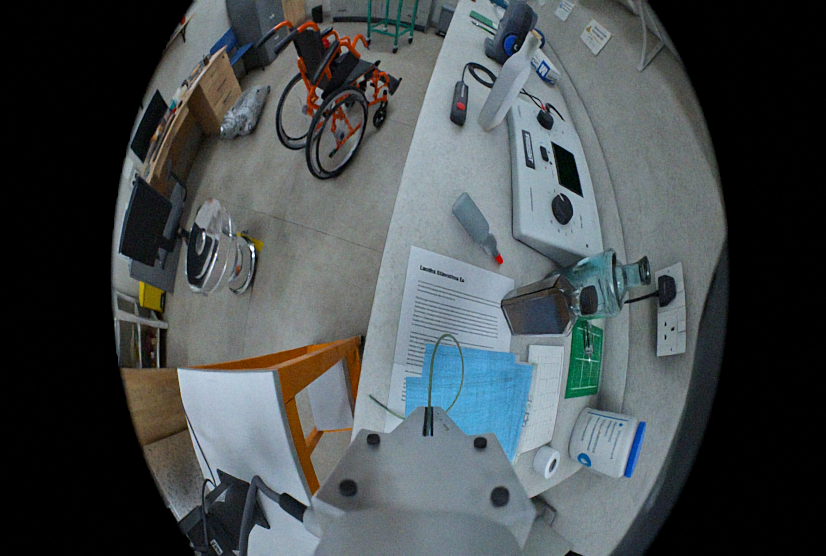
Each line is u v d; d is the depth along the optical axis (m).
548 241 0.244
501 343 0.244
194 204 0.783
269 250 0.969
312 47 0.481
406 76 1.454
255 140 1.041
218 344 0.752
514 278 0.265
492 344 0.241
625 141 0.241
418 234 0.244
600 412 0.213
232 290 0.819
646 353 0.170
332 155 1.042
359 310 1.046
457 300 0.240
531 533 0.222
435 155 0.272
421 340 0.223
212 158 0.890
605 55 0.206
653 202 0.169
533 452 0.226
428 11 1.418
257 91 0.888
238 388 0.140
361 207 1.145
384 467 0.051
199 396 0.107
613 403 0.227
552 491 0.302
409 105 1.378
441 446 0.064
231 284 0.739
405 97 1.390
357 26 1.559
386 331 0.217
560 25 0.404
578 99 0.418
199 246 0.535
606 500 0.120
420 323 0.226
